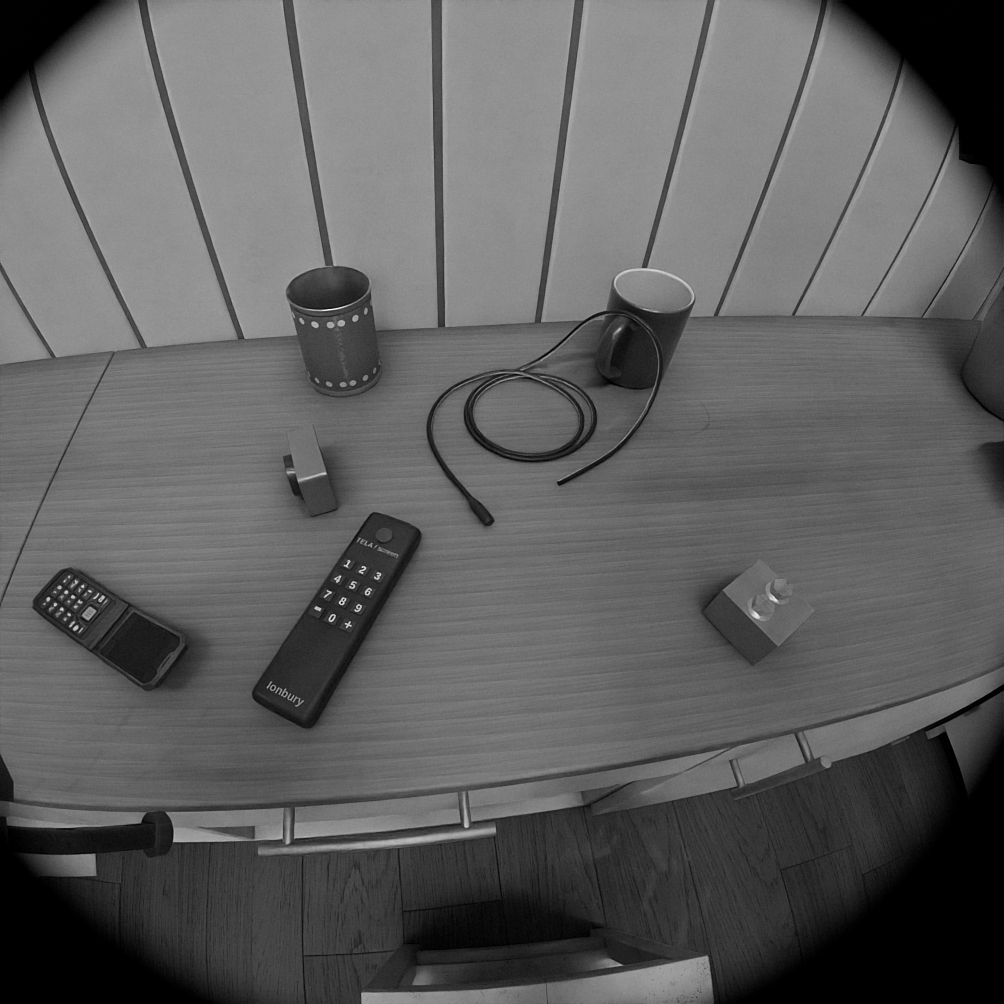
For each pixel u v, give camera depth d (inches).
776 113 17.76
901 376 22.35
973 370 21.42
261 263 20.34
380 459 18.25
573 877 34.64
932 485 18.09
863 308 25.54
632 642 14.18
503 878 34.59
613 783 19.50
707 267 22.89
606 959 27.08
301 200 18.66
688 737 12.55
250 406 19.82
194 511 16.61
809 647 14.07
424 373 21.31
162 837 5.18
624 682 13.46
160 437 18.69
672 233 21.43
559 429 19.41
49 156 15.76
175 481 17.39
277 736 12.36
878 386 21.77
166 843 5.20
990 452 19.37
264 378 20.89
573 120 17.58
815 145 18.77
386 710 12.89
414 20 14.68
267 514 16.62
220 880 33.52
